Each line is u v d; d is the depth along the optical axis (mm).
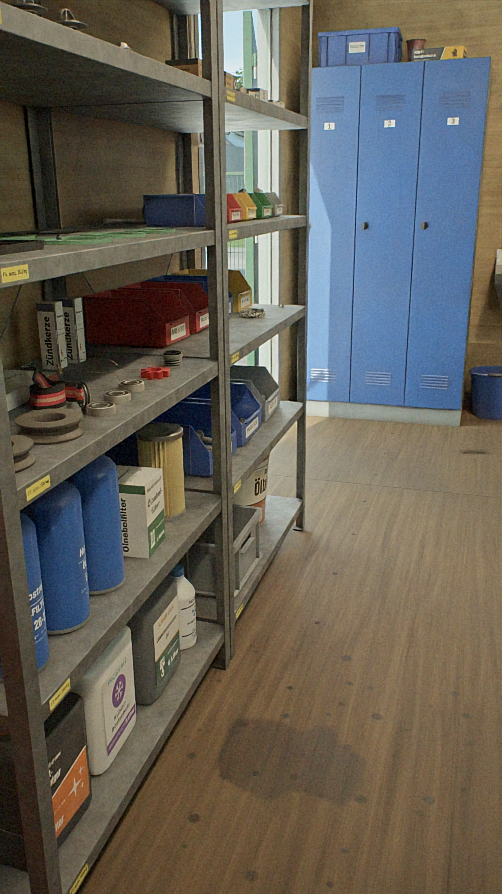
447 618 2273
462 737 1783
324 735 1794
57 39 1031
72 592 1301
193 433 1996
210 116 1634
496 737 1782
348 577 2518
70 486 1289
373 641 2162
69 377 1644
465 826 1537
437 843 1498
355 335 4078
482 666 2045
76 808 1389
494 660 2070
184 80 1452
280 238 3938
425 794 1618
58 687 1181
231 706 1898
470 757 1721
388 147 3742
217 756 1732
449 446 3780
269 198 2363
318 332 4134
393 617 2281
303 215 2529
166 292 2047
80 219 2006
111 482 1398
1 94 1511
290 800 1606
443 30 3964
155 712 1697
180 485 1764
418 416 4134
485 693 1936
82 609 1328
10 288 1735
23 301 1788
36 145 1764
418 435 3954
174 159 2561
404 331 3994
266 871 1441
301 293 2616
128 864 1460
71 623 1316
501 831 1525
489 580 2489
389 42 3715
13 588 1031
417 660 2073
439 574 2531
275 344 4081
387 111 3694
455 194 3716
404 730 1807
